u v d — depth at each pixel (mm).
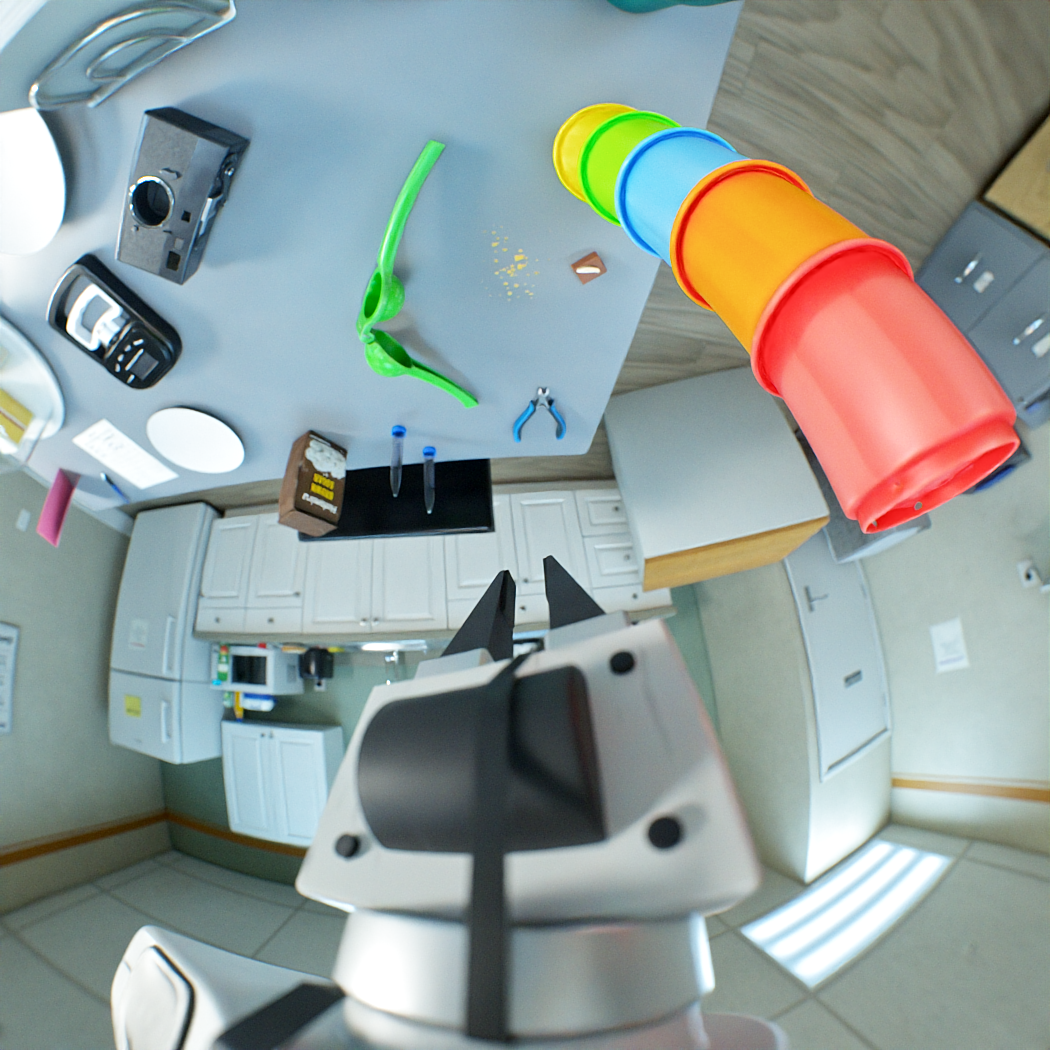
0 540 743
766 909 881
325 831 57
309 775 1629
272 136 131
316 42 70
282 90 97
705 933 895
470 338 381
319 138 147
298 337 338
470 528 695
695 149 88
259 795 1539
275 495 1969
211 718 1633
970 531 813
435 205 229
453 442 569
